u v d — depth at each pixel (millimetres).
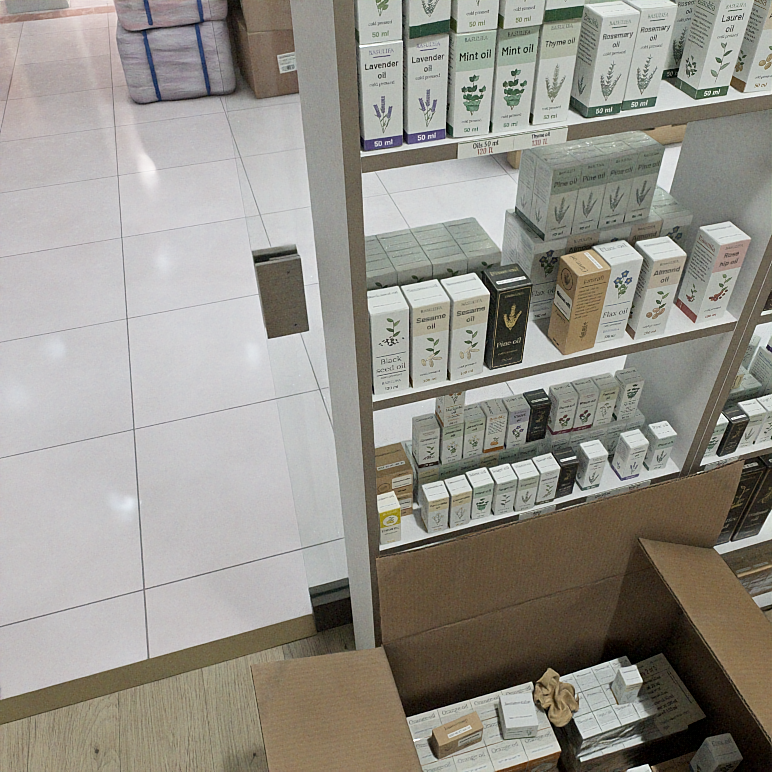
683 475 1274
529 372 986
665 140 3720
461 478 1151
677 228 1017
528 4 666
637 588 1406
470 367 956
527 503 1197
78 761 1591
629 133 964
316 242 989
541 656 1483
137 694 1697
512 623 1350
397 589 1170
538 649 1457
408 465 1140
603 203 956
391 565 1129
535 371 988
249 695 1691
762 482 1414
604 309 972
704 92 794
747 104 805
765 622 1268
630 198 968
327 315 1035
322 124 770
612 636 1520
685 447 1235
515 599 1294
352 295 816
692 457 1245
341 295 883
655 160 941
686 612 1166
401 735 1144
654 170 952
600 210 963
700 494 1261
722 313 1043
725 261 975
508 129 746
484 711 1408
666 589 1448
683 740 1594
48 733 1636
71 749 1610
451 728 1324
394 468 1136
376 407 944
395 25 649
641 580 1389
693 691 1571
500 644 1393
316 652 1765
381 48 657
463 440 1151
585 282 918
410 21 649
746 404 1259
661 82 835
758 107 812
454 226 996
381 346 893
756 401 1264
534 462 1174
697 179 1063
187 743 1615
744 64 796
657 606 1487
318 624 1777
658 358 1257
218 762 1585
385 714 1164
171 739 1622
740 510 1467
